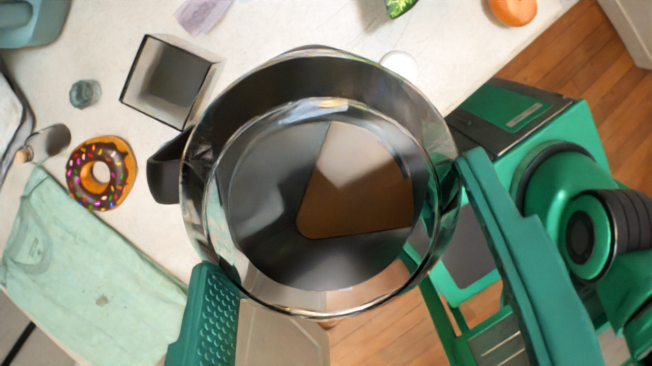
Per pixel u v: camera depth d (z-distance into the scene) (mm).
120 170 448
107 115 459
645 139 1427
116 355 566
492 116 770
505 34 441
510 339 601
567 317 84
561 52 1299
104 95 450
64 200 475
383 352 1739
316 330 1593
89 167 461
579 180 520
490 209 120
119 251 502
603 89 1348
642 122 1399
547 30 1270
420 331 1705
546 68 1322
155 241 521
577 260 464
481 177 130
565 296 89
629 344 344
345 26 437
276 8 426
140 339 562
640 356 326
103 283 527
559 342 81
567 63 1313
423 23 437
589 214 444
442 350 1755
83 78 440
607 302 408
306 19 432
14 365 638
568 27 1263
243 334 1156
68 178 446
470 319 1698
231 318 169
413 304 1651
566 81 1339
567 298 88
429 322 1690
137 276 513
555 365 78
